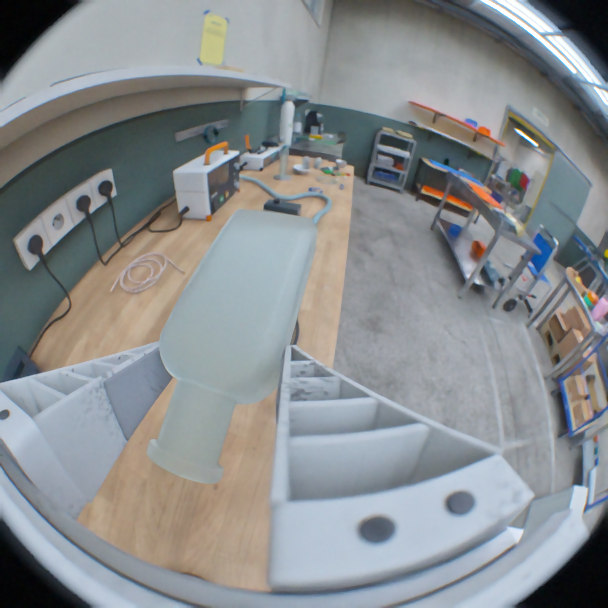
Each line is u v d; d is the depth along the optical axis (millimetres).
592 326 837
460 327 1707
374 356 1461
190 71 330
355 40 2102
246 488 256
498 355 1532
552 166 2263
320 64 2387
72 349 337
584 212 2400
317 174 1111
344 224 760
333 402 50
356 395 56
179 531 184
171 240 614
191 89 622
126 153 498
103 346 363
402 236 2580
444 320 1741
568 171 2072
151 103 483
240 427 319
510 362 1486
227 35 570
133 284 485
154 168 657
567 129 1459
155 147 614
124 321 412
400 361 1449
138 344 384
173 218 701
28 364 214
